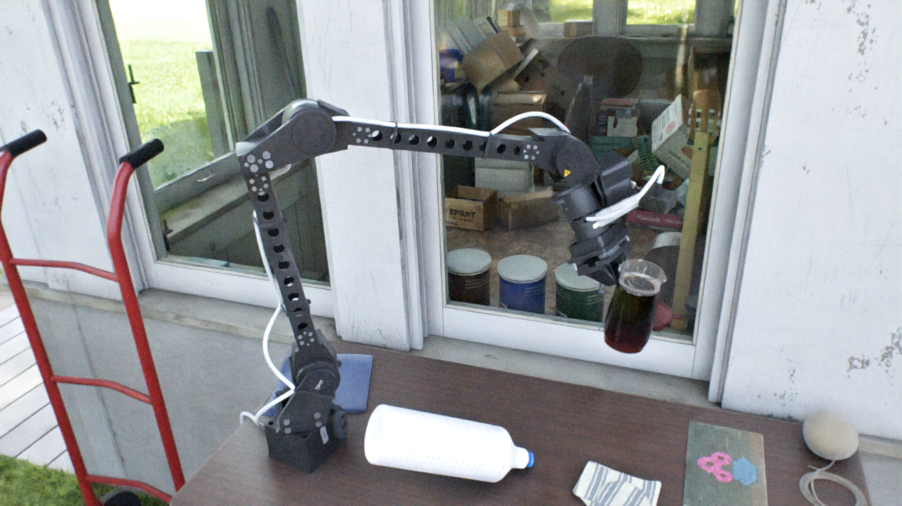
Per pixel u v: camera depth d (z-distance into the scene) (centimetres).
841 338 111.5
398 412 97.9
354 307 145.1
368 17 117.5
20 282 142.8
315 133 90.1
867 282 106.5
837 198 103.1
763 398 120.6
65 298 176.3
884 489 121.6
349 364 133.7
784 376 117.6
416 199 136.9
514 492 103.9
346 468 110.0
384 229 134.2
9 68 151.9
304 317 103.0
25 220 173.9
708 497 101.3
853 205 102.7
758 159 106.5
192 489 107.0
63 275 174.7
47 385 152.6
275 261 98.1
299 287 100.8
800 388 117.5
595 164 105.1
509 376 130.9
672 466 107.6
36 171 162.4
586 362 139.3
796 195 104.9
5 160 136.7
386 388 128.9
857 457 107.9
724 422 116.6
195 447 187.8
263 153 88.9
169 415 186.0
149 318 168.0
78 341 186.8
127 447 199.3
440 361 136.4
